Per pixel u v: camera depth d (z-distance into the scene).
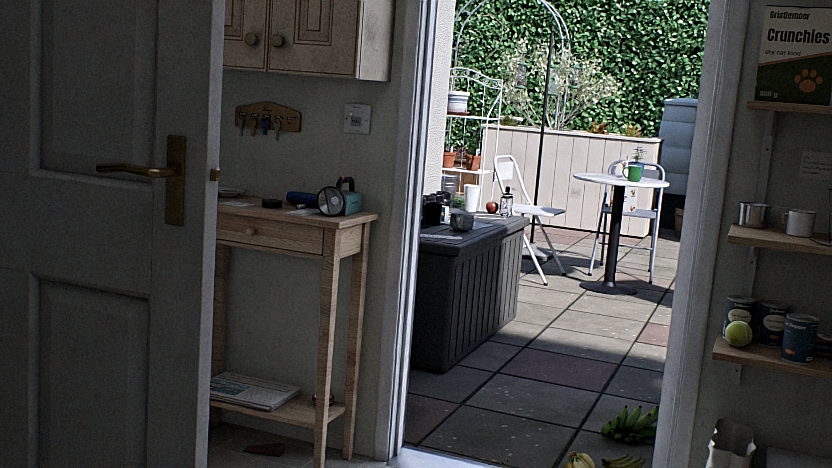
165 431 1.557
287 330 2.932
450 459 2.877
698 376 2.438
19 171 1.610
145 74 1.492
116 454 1.611
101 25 1.507
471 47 11.095
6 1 1.573
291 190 2.862
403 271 2.751
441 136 4.926
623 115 10.592
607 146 8.013
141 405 1.585
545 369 3.945
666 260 6.997
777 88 2.201
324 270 2.547
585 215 8.164
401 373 2.833
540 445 3.081
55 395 1.648
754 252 2.344
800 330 2.134
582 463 2.835
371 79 2.559
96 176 1.561
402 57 2.647
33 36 1.562
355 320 2.755
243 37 2.585
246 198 2.828
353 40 2.456
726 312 2.331
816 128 2.269
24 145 1.598
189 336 1.513
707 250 2.394
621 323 4.881
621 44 10.562
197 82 1.445
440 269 3.698
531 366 3.972
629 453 3.071
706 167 2.413
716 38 2.451
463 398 3.495
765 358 2.175
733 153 2.351
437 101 4.798
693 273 2.459
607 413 3.447
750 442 2.398
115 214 1.540
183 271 1.501
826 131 2.262
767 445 2.409
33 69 1.572
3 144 1.616
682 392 2.466
